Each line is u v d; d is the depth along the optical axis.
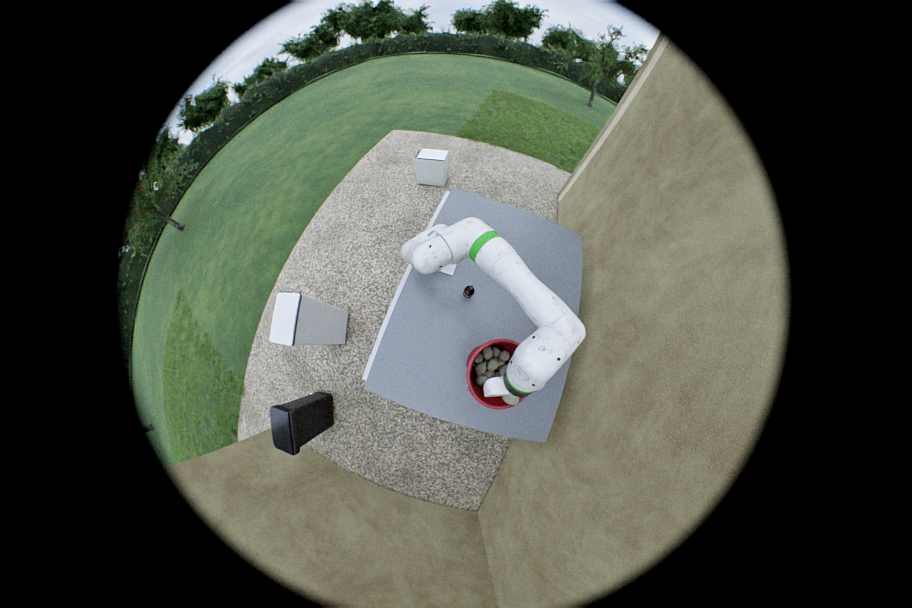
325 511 0.693
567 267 1.135
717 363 0.227
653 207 0.665
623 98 0.746
